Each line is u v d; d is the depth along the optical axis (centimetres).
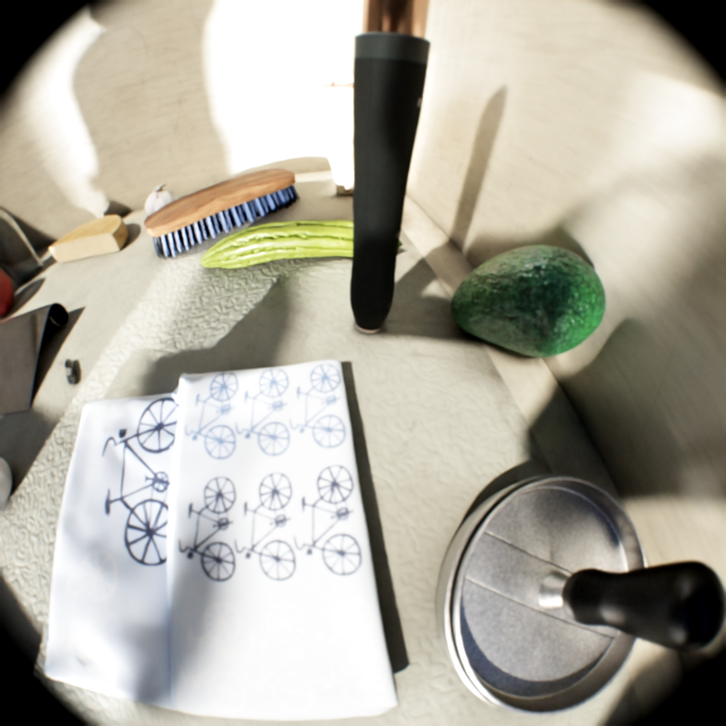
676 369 9.7
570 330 12.2
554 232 15.9
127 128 23.8
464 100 18.9
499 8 10.5
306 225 21.7
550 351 13.9
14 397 13.7
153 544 10.6
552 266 12.1
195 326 19.6
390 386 17.7
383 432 15.9
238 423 13.9
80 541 9.2
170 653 7.4
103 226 25.3
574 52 8.4
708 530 7.4
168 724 5.5
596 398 15.4
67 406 14.6
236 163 35.0
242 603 9.2
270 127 32.2
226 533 11.0
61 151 20.8
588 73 8.5
